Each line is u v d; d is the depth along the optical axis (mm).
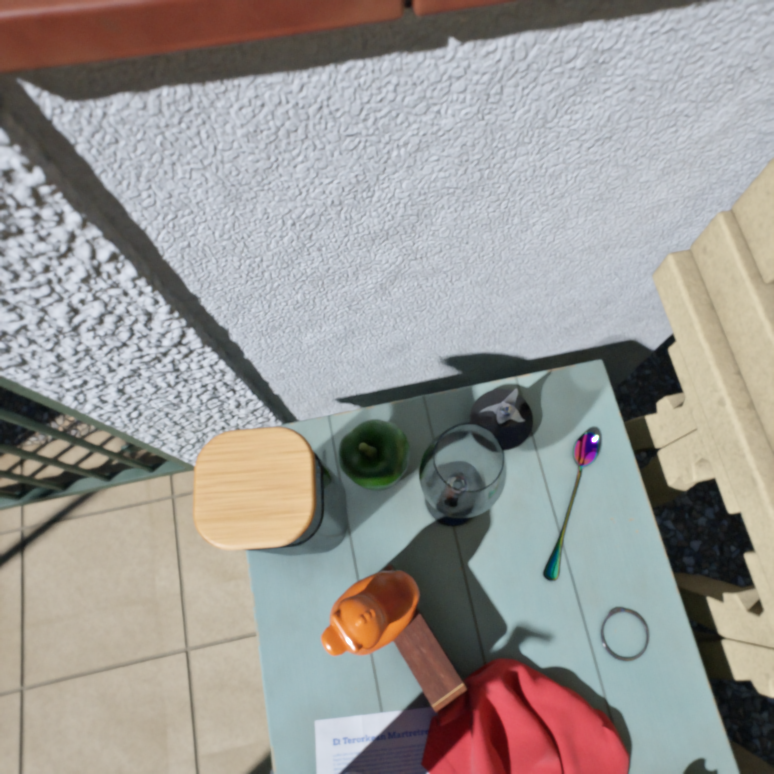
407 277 516
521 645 577
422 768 543
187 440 784
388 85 310
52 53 241
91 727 1023
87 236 355
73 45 239
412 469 630
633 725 557
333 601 588
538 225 476
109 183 332
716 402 491
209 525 414
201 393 636
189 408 671
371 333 613
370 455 550
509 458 635
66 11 227
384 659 572
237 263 435
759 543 471
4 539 1119
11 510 1136
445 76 312
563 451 638
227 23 243
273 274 461
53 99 276
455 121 343
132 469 1059
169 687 1043
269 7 240
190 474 1162
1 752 1011
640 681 569
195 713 1034
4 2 225
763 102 392
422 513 616
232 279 455
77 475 1158
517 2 279
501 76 320
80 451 1173
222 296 474
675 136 404
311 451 433
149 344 503
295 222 403
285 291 490
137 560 1110
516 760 530
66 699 1036
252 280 463
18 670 1049
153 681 1046
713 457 580
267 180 359
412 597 483
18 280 381
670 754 550
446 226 450
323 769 542
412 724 554
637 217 500
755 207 437
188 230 388
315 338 590
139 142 310
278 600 587
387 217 421
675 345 609
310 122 321
